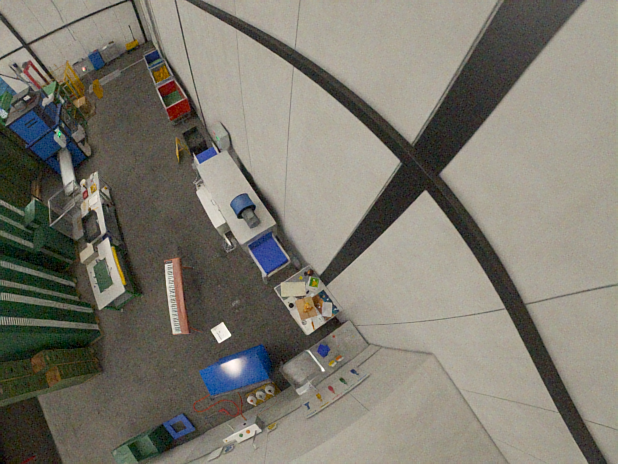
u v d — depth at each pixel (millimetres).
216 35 2052
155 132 5740
